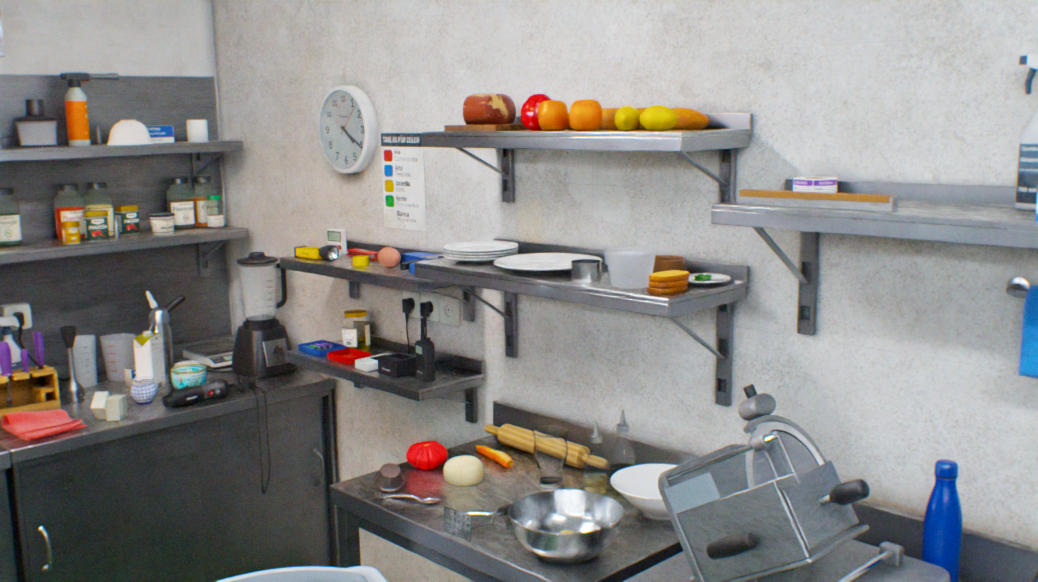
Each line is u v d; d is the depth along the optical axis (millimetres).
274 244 3800
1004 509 1981
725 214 2018
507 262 2588
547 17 2667
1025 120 1859
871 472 2174
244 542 3481
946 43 1942
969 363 1992
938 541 1939
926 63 1975
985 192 1915
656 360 2557
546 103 2420
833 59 2111
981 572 2004
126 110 3716
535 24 2701
